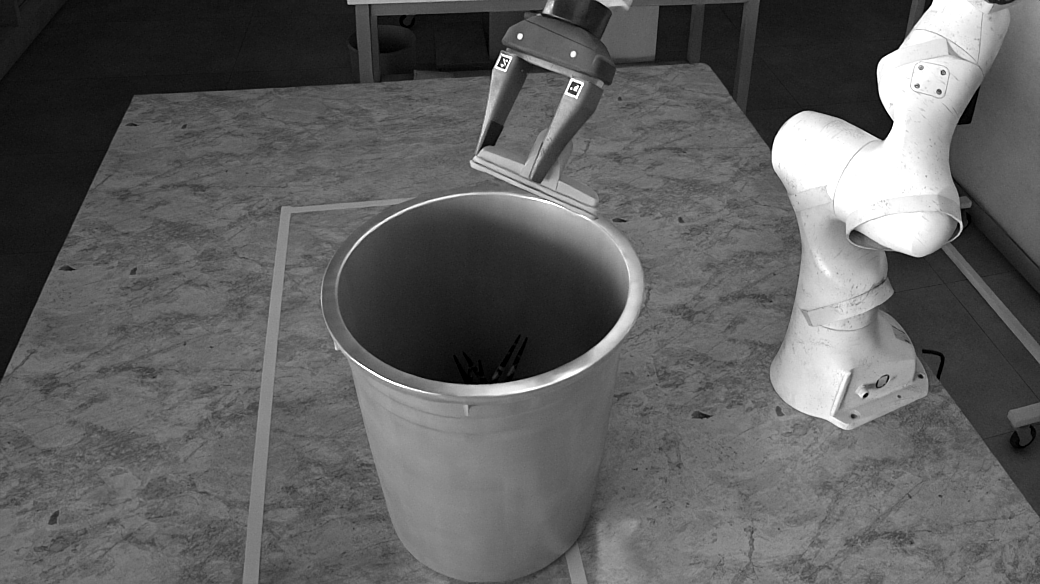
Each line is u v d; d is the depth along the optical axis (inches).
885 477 41.61
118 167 58.90
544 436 31.06
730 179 65.49
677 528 38.20
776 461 42.16
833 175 41.30
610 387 33.96
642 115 73.18
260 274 50.88
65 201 108.73
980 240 120.47
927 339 101.49
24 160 115.71
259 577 33.63
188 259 51.23
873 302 42.65
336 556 35.04
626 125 71.46
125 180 57.64
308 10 171.49
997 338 102.22
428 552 34.03
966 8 42.91
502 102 33.51
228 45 154.53
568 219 38.68
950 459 42.82
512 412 29.70
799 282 44.87
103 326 45.24
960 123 107.19
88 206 54.54
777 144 43.98
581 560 36.26
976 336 102.38
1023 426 84.56
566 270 39.48
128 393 41.37
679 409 44.85
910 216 38.71
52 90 133.75
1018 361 98.74
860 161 40.90
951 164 130.04
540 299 40.59
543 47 32.89
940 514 39.70
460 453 30.30
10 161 115.05
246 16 166.35
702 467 41.51
